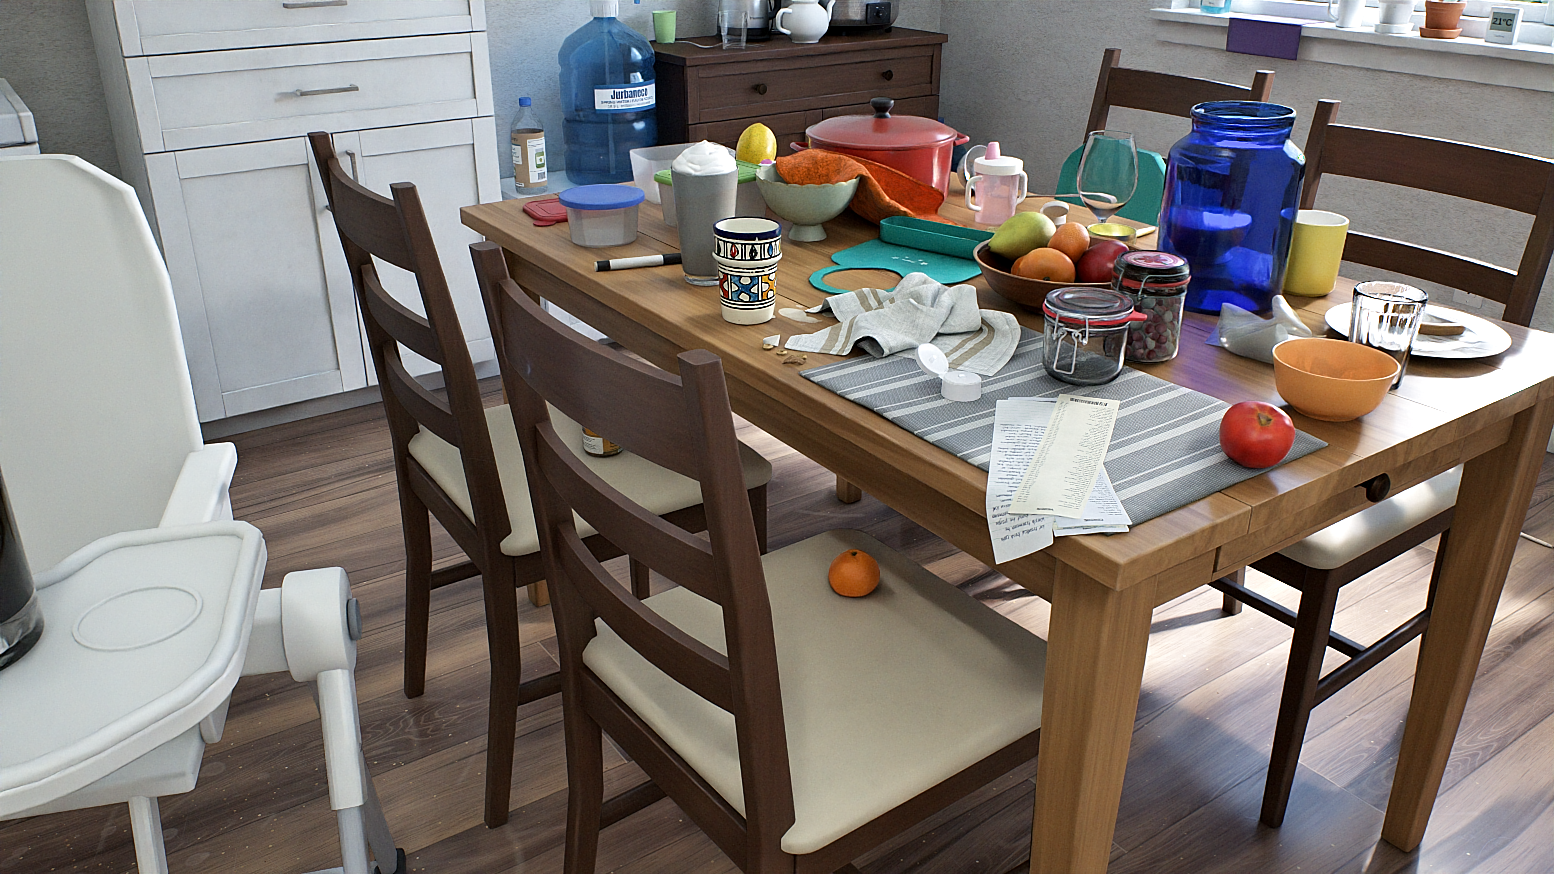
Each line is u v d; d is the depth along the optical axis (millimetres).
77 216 1112
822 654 1335
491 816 1756
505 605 1643
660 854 1718
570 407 1053
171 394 1163
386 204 1443
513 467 1758
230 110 2685
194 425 1171
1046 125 4002
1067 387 1307
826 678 1295
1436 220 3025
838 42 3624
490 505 1578
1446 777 1862
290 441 2972
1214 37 3402
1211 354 1404
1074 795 1136
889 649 1344
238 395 2897
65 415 1151
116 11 2492
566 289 1865
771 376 1346
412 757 1906
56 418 1150
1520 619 2259
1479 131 2891
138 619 875
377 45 2809
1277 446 1095
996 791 1837
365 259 1749
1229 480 1104
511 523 1623
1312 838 1745
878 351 1396
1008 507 1069
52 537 1175
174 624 869
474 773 1873
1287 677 1674
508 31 3431
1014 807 1805
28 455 1152
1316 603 1608
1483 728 1969
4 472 1150
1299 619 1635
